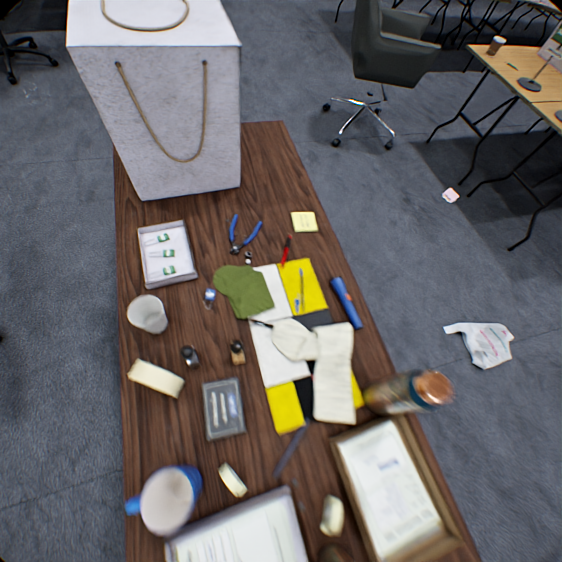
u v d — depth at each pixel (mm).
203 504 566
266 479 598
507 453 1403
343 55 3162
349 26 3545
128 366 667
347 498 601
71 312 1450
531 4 2792
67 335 1395
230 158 864
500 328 1660
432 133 2485
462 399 1499
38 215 1693
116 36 565
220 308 764
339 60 3095
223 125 762
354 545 567
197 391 661
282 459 612
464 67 3408
